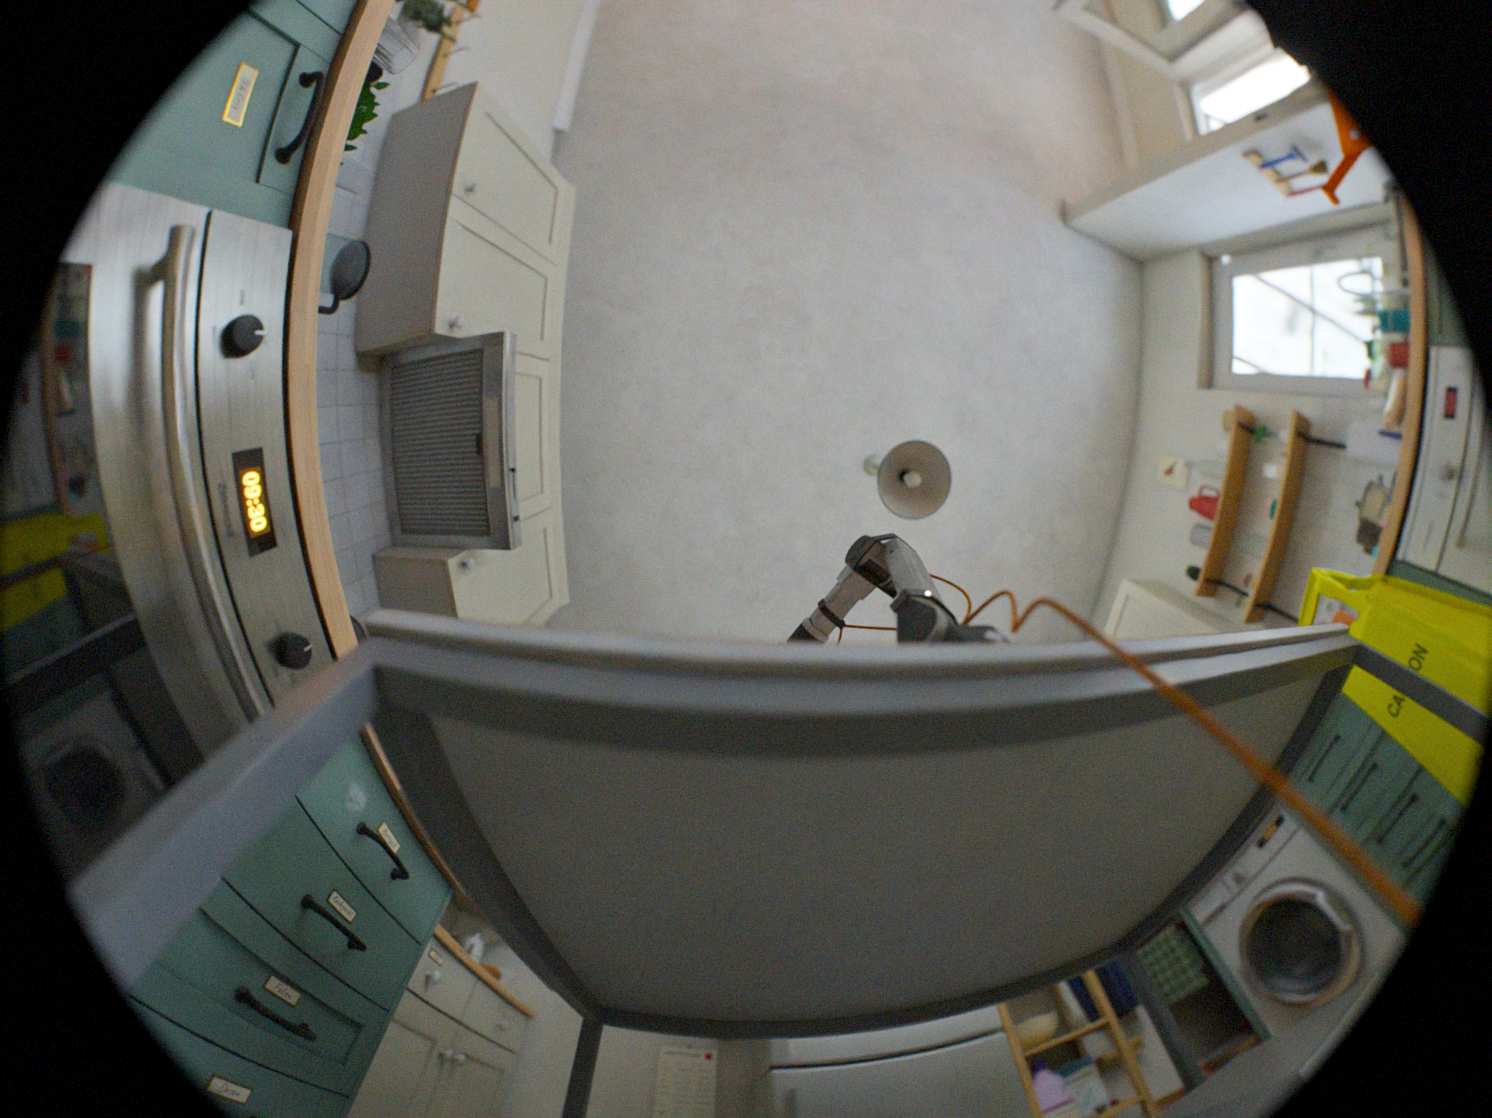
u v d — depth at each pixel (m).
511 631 0.265
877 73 1.217
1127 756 0.299
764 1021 0.563
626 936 0.401
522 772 0.295
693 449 1.974
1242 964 0.421
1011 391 1.835
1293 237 0.539
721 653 0.259
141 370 0.095
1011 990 0.551
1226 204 0.674
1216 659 0.250
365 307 0.728
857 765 0.285
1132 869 0.403
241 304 0.173
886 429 1.929
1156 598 1.479
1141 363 1.702
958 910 0.384
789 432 1.944
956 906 0.379
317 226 0.221
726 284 1.704
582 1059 0.440
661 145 1.424
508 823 0.322
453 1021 0.525
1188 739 0.301
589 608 2.259
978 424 1.903
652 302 1.731
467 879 0.312
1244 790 0.371
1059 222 1.469
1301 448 0.760
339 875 0.313
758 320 1.765
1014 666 0.257
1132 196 0.985
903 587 0.533
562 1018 0.908
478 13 0.502
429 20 0.348
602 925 0.392
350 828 0.359
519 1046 0.733
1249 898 0.535
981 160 1.385
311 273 0.242
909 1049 0.552
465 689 0.222
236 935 0.136
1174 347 1.424
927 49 1.110
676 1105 0.664
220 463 0.198
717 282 1.701
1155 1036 0.551
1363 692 0.266
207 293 0.133
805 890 0.348
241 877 0.174
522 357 1.225
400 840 0.453
